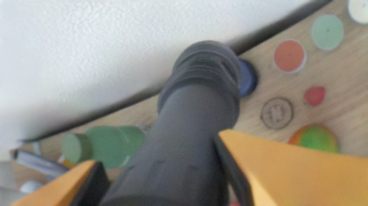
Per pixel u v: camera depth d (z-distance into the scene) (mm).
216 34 328
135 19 253
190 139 64
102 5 223
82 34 250
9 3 189
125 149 307
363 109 245
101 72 332
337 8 300
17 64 266
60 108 418
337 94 269
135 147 322
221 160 59
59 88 345
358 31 276
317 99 262
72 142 278
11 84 303
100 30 253
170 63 364
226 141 60
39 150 514
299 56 300
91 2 216
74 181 52
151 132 74
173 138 64
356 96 255
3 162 906
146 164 52
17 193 397
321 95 261
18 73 283
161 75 394
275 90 314
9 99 342
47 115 438
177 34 300
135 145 323
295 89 300
